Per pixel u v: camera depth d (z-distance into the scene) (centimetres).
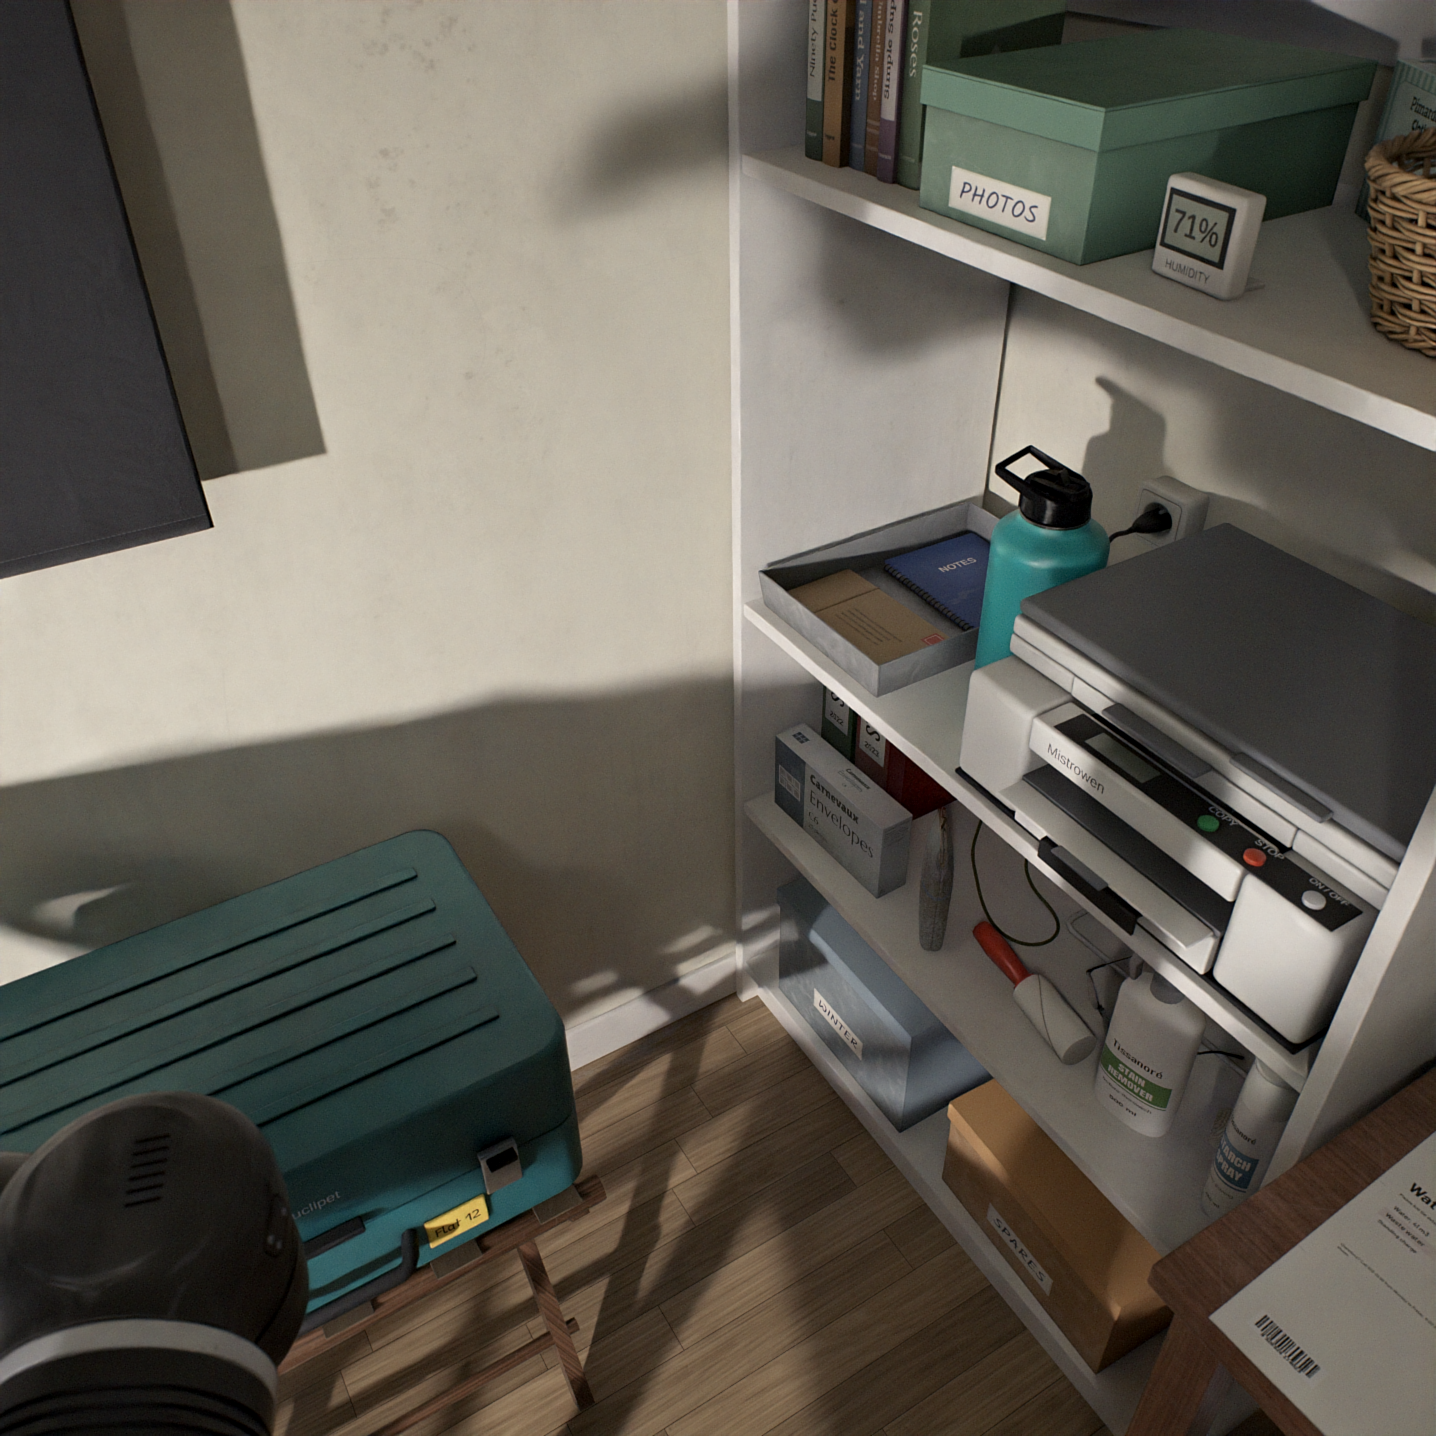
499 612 145.4
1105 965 152.5
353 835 151.1
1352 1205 95.7
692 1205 177.9
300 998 119.3
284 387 119.0
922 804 175.8
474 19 111.0
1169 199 91.8
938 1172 170.3
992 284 154.2
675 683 166.1
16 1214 44.9
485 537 139.2
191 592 124.7
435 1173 114.6
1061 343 153.8
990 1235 161.7
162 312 110.1
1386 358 81.3
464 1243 123.8
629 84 121.3
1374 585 127.4
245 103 105.1
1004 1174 152.3
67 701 123.8
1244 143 99.6
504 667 149.9
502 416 132.6
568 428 137.5
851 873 167.9
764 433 147.6
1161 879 110.0
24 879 131.4
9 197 90.7
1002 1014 149.2
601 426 139.6
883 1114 177.8
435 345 124.7
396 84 110.4
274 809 143.2
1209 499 142.0
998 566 131.3
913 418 158.9
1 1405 40.7
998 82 97.6
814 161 124.2
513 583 144.3
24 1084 112.4
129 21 98.0
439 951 124.3
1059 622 118.3
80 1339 41.6
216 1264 44.3
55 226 93.1
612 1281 169.1
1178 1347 98.2
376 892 130.8
